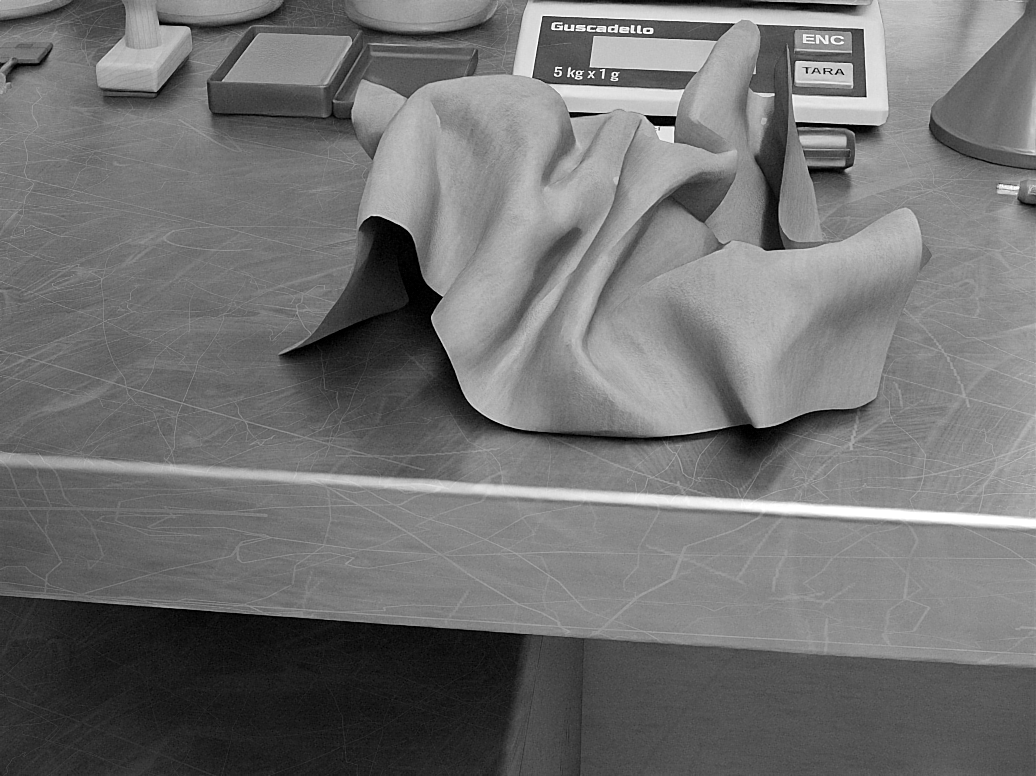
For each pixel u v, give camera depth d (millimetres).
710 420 572
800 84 803
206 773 668
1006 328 637
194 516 560
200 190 744
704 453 561
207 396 592
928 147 789
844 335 565
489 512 547
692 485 545
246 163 770
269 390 596
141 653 731
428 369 609
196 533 563
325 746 682
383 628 747
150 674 719
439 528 552
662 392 574
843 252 551
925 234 708
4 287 664
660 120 817
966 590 541
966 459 558
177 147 786
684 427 568
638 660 1265
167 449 562
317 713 699
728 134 621
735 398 555
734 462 557
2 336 629
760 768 1300
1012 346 625
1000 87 775
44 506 565
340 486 549
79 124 811
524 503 544
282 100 814
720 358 558
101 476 557
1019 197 732
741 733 1286
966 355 619
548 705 868
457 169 597
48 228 710
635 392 568
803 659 1249
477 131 591
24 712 698
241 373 606
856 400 579
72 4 971
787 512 535
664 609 557
